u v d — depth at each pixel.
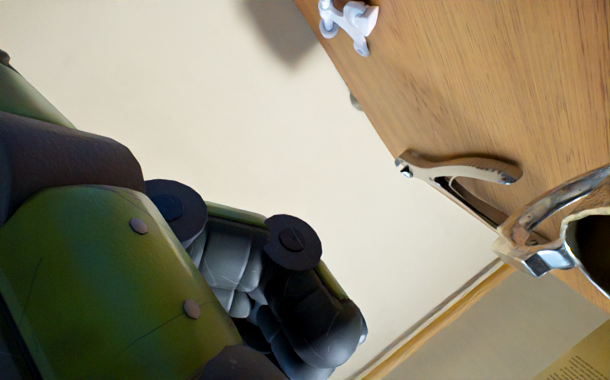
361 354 0.802
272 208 0.526
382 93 0.356
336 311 0.060
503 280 0.841
